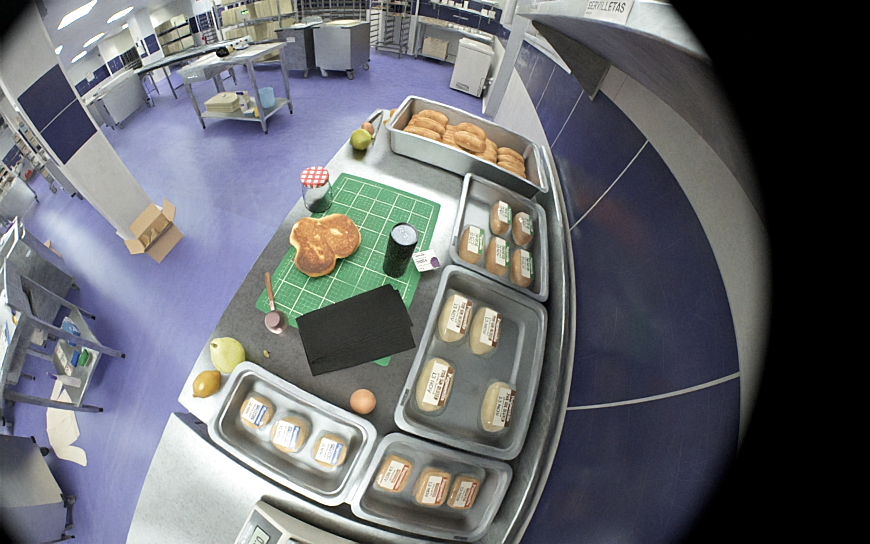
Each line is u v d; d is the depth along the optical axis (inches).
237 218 69.40
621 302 9.95
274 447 15.03
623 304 9.71
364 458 12.79
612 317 10.52
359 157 27.95
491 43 108.56
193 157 86.47
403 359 17.95
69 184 71.60
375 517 10.95
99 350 40.94
